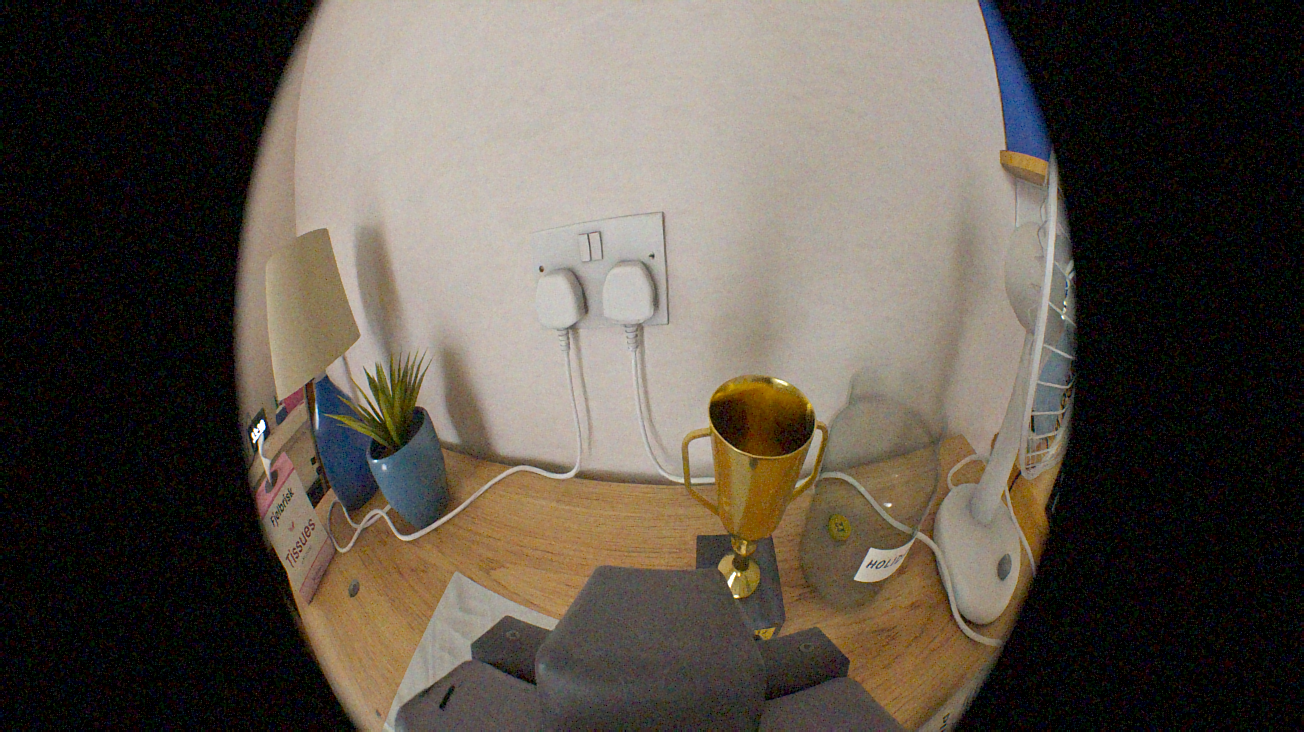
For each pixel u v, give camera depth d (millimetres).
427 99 230
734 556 176
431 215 277
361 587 143
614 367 305
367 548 190
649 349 293
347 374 440
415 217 281
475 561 229
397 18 183
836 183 217
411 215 280
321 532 137
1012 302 100
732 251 253
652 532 270
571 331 299
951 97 147
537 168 250
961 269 206
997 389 232
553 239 262
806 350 271
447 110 234
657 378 302
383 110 233
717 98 213
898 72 164
